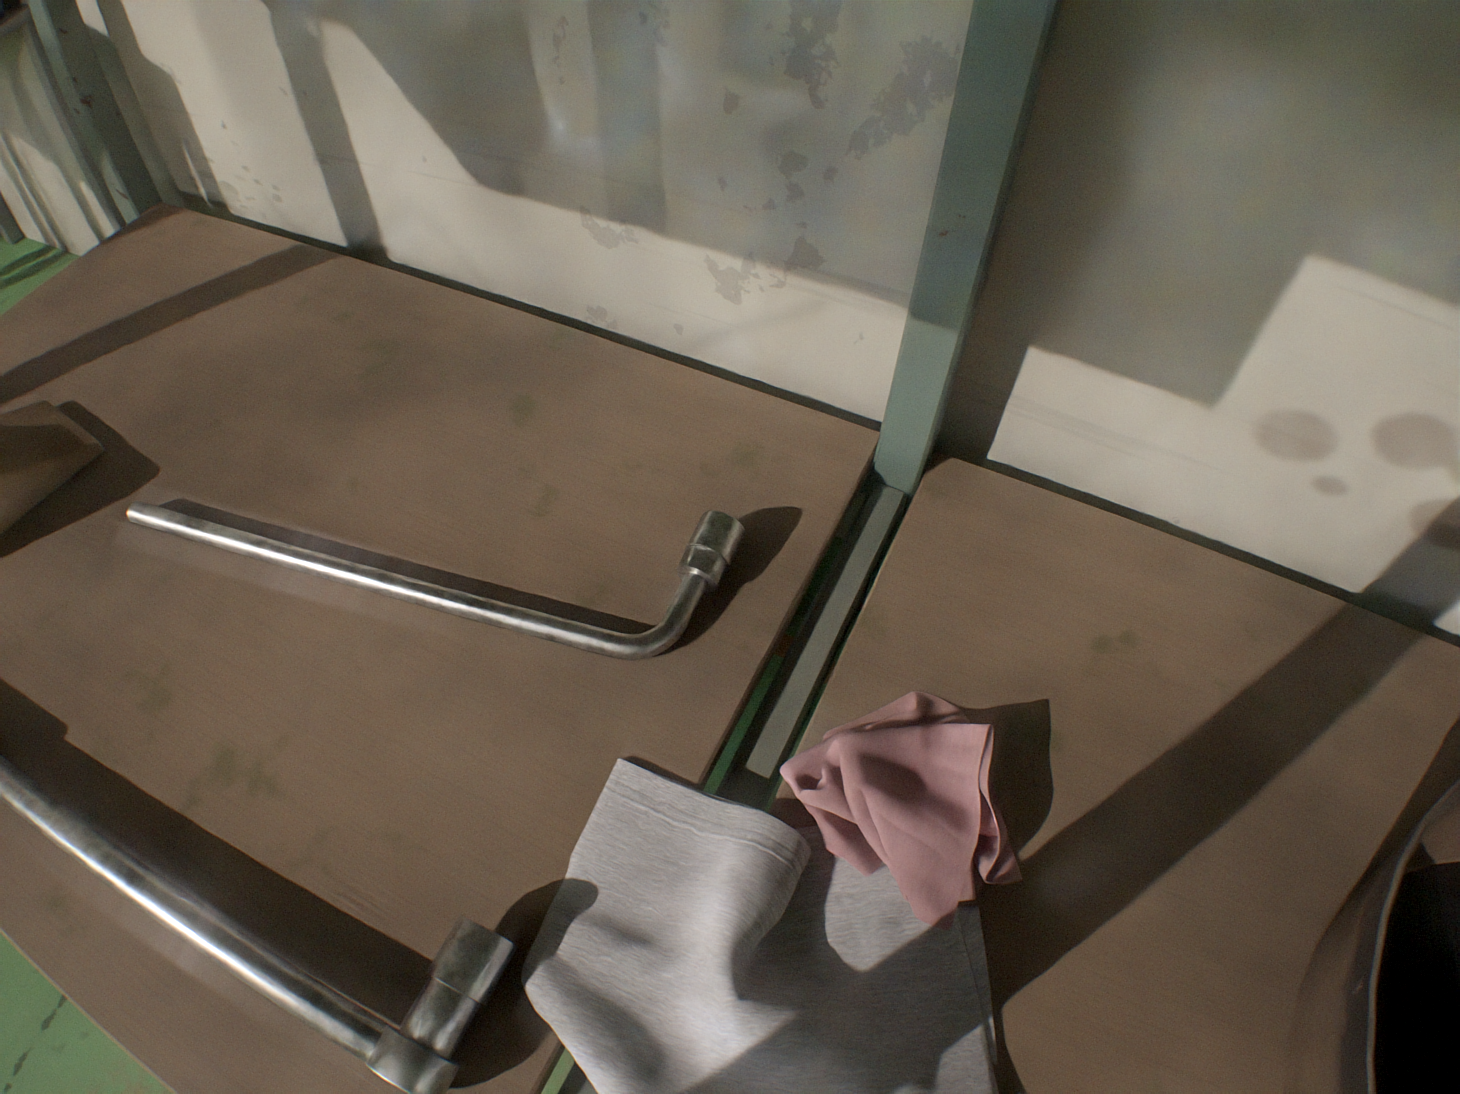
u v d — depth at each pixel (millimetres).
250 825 456
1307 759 495
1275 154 418
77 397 673
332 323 734
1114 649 543
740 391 687
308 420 656
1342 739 503
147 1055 377
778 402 680
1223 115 417
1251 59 389
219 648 526
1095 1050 396
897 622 552
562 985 398
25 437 604
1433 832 410
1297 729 508
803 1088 356
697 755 491
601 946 414
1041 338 577
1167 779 487
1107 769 491
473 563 573
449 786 475
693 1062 378
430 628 540
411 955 418
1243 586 577
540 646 534
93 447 620
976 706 515
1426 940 417
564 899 434
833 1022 373
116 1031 382
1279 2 362
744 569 575
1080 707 516
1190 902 442
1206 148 434
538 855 453
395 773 479
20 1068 517
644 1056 377
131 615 539
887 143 521
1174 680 529
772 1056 361
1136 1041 398
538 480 621
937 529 601
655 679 521
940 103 486
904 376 567
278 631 535
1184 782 486
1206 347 523
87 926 414
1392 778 486
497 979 393
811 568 578
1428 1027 388
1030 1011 408
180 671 514
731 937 392
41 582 553
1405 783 484
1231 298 491
